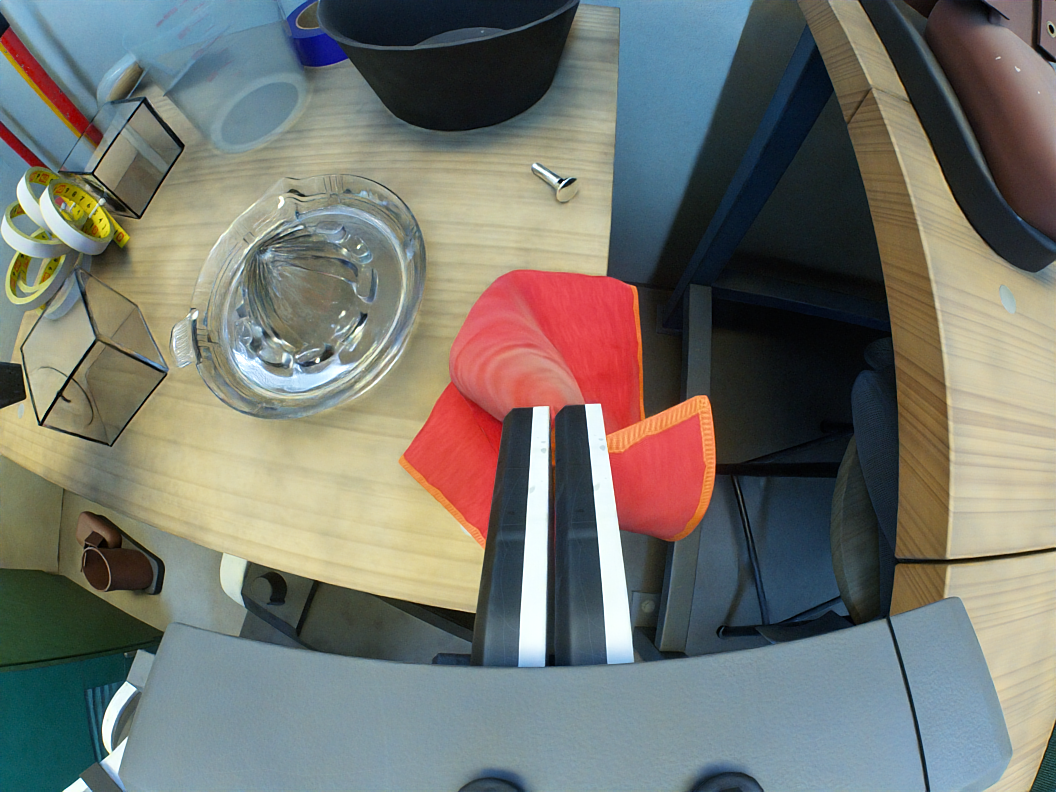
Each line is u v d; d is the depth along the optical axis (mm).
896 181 174
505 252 300
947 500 134
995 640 116
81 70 388
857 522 416
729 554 838
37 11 242
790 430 891
